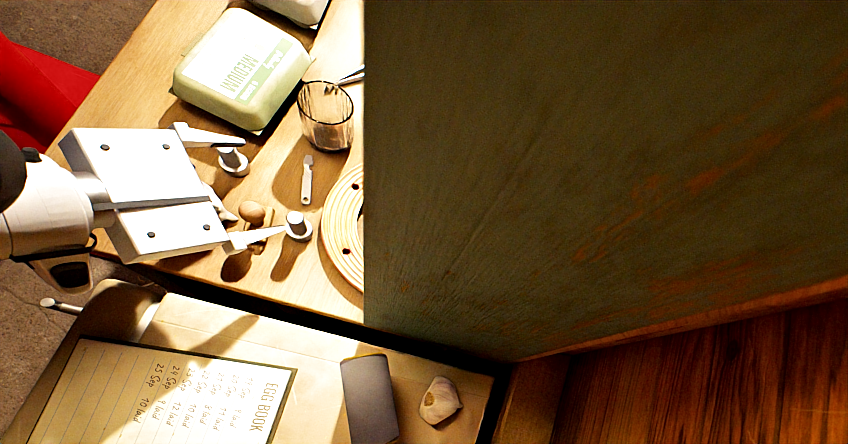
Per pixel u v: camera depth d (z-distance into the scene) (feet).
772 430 1.232
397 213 0.869
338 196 2.265
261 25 2.081
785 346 1.301
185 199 1.614
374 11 0.428
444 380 2.285
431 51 0.461
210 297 3.189
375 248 1.096
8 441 1.655
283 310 3.643
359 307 2.280
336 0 2.481
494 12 0.403
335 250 2.215
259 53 2.058
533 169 0.631
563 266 0.961
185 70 1.912
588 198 0.675
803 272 0.766
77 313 1.902
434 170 0.687
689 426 1.538
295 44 2.142
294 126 2.275
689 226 0.695
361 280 2.248
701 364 1.595
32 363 3.483
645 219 0.701
